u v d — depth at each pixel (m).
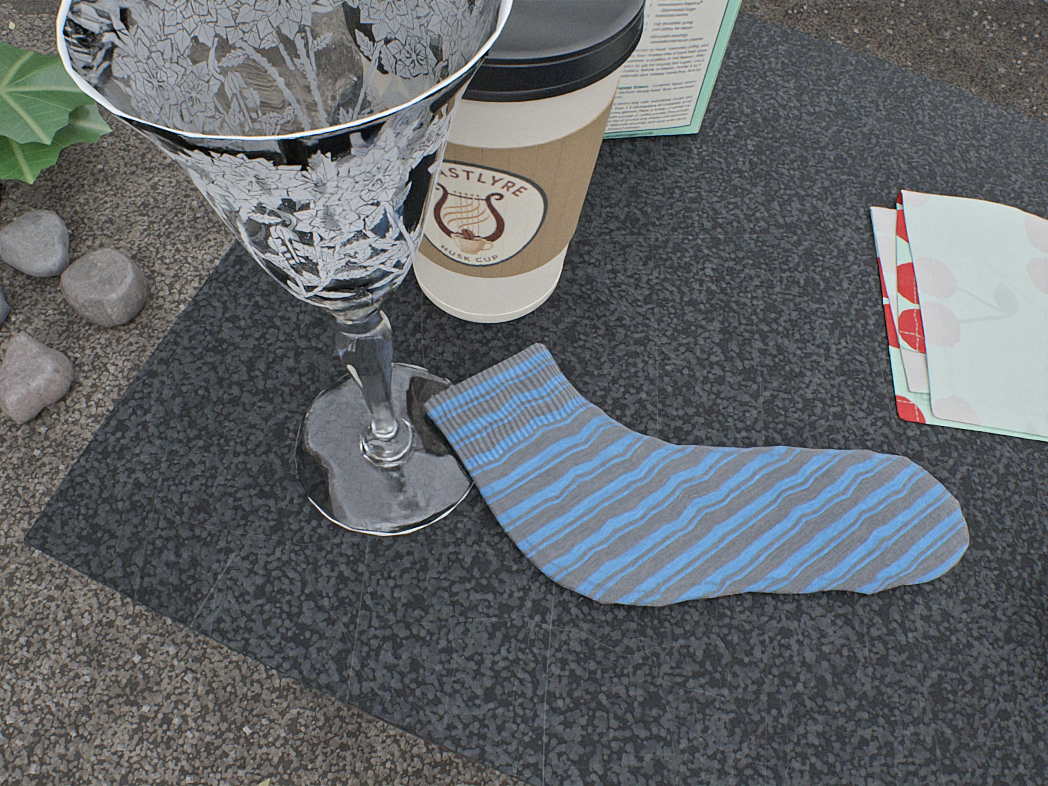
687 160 0.387
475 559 0.283
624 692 0.263
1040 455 0.318
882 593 0.285
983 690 0.269
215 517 0.284
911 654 0.274
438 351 0.324
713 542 0.283
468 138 0.225
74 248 1.005
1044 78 1.326
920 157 0.401
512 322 0.333
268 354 0.319
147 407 0.304
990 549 0.296
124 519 0.281
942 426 0.322
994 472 0.312
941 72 1.304
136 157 1.088
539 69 0.200
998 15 1.413
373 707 0.256
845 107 0.416
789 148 0.396
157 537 0.279
